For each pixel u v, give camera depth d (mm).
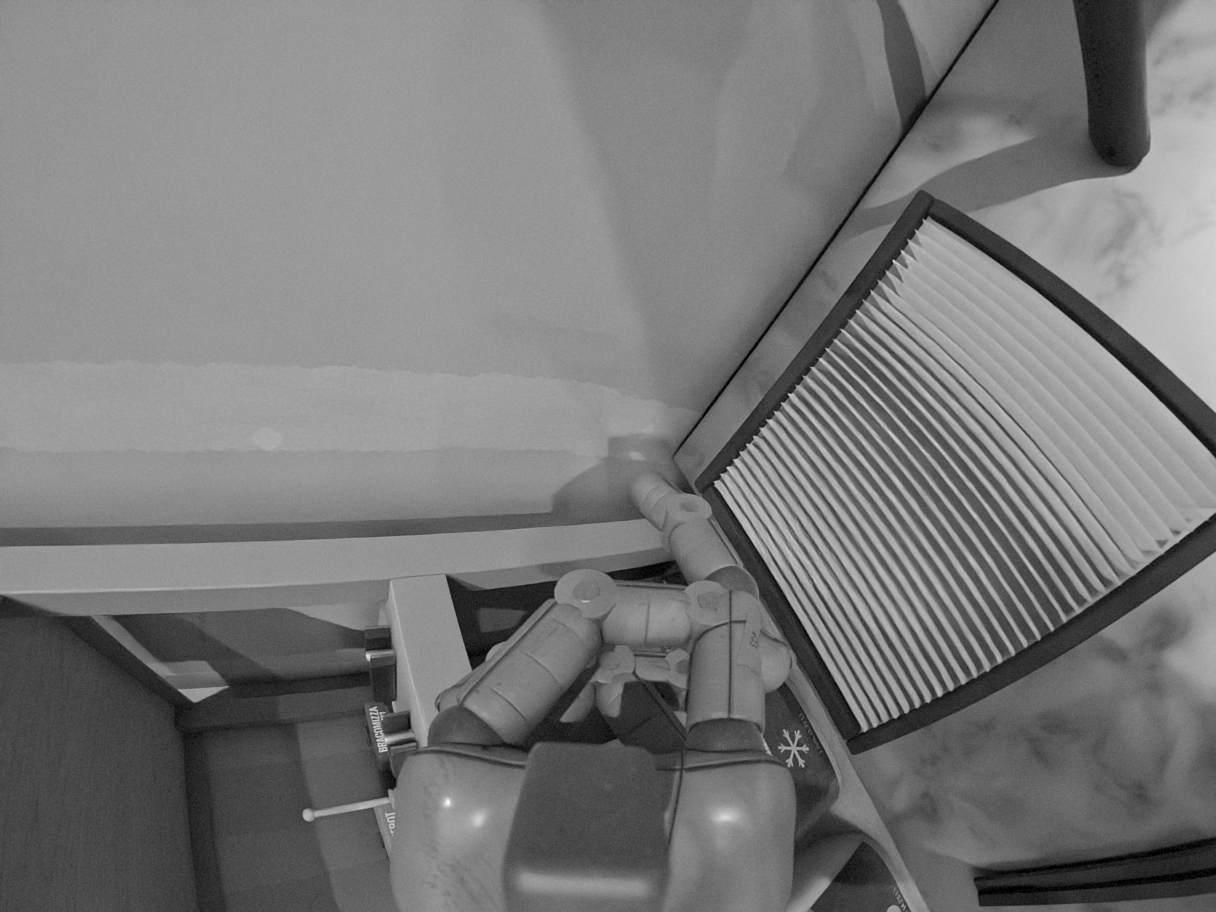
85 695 181
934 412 200
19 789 95
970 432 184
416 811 76
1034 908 113
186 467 191
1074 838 110
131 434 155
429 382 239
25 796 97
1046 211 136
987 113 146
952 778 177
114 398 137
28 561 123
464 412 269
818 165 211
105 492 166
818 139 195
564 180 177
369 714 384
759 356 315
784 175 211
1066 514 131
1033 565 146
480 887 65
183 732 342
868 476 228
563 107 147
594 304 245
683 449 384
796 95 168
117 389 136
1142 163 90
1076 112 107
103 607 154
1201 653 83
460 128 139
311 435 226
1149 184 90
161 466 180
